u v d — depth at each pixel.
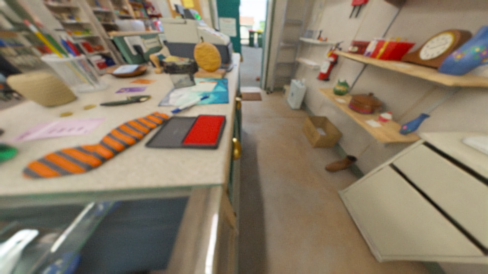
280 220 0.914
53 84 0.311
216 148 0.231
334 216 0.949
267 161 1.316
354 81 1.213
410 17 0.805
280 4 1.858
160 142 0.239
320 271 0.727
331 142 1.440
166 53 0.819
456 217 0.464
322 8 1.653
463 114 0.619
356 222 0.877
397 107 0.886
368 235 0.802
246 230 0.860
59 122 0.273
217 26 1.995
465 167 0.590
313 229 0.881
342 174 1.235
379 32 0.990
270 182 1.137
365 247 0.818
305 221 0.916
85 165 0.194
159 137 0.249
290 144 1.528
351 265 0.752
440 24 0.684
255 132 1.676
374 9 1.024
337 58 1.440
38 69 3.273
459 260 0.460
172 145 0.234
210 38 0.669
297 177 1.188
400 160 0.628
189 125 0.283
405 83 0.838
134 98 0.360
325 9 1.626
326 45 1.624
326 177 1.201
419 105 0.774
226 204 0.234
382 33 0.959
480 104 0.574
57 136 0.241
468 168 0.582
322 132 1.633
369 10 1.064
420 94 0.768
